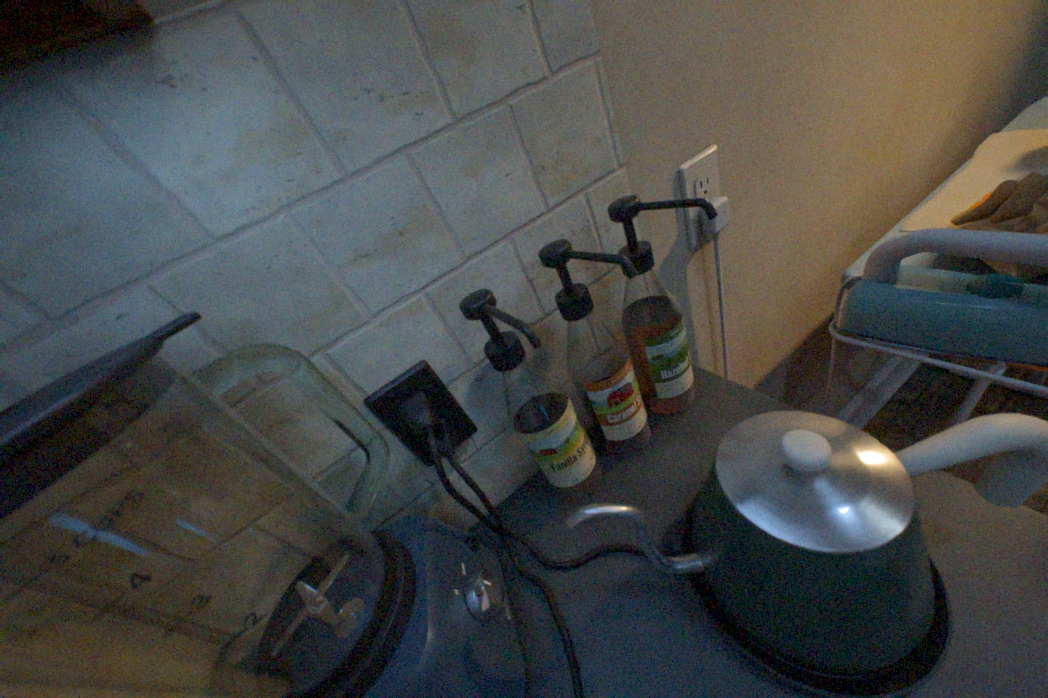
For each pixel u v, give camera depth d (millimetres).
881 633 204
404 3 241
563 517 419
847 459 206
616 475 435
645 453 442
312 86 233
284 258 259
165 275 231
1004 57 776
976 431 200
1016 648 229
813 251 662
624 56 341
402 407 331
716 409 451
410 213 290
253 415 285
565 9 293
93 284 216
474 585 300
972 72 724
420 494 398
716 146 439
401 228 290
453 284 329
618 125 364
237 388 273
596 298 424
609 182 375
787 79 464
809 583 199
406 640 251
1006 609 242
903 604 198
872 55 536
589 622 330
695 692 269
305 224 258
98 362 173
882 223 769
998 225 480
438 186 293
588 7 301
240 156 228
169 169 215
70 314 216
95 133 196
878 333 486
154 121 205
